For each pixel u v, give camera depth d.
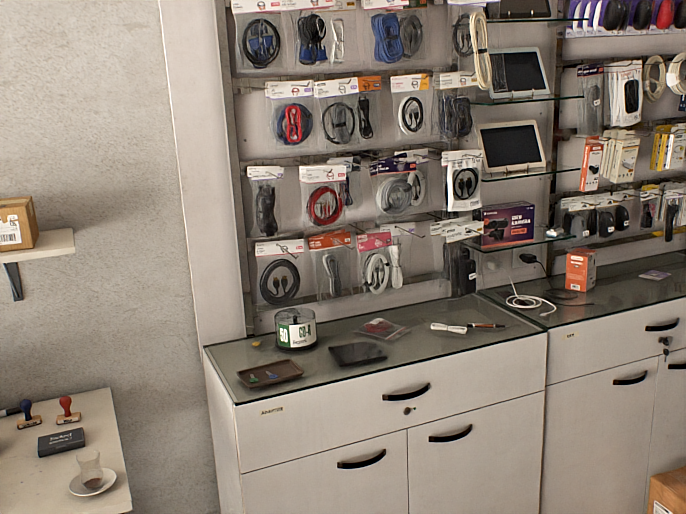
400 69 2.110
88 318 1.962
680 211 2.580
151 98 1.878
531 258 2.451
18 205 1.651
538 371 2.098
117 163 1.886
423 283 2.374
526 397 2.106
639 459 2.422
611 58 2.423
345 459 1.890
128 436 2.103
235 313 2.120
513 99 2.328
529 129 2.301
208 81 1.908
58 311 1.924
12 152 1.775
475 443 2.070
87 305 1.952
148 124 1.892
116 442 1.718
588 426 2.271
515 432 2.126
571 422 2.233
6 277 1.846
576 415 2.234
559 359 2.138
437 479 2.045
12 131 1.763
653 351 2.305
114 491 1.519
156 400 2.110
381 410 1.896
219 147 1.968
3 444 1.734
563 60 2.339
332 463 1.875
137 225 1.951
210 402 2.072
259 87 1.803
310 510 1.886
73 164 1.841
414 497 2.027
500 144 2.254
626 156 2.399
